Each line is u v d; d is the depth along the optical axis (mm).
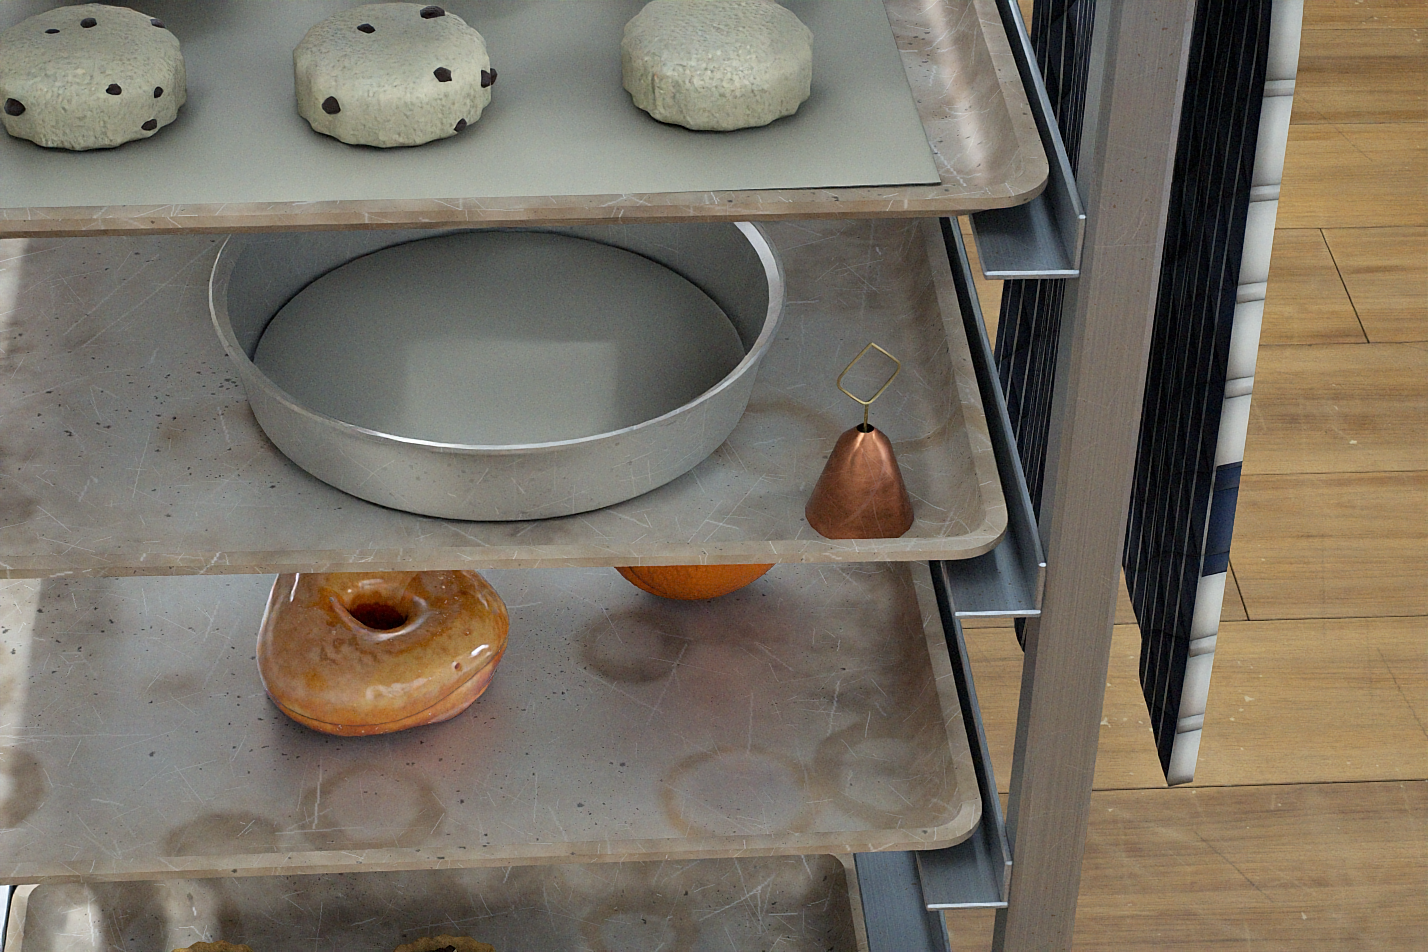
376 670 1186
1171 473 1270
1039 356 1303
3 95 1011
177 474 1108
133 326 1181
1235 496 1227
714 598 1276
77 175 1005
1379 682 2300
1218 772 2217
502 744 1202
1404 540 2437
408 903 1513
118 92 1004
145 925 1499
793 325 1193
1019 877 1134
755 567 1247
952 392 1137
